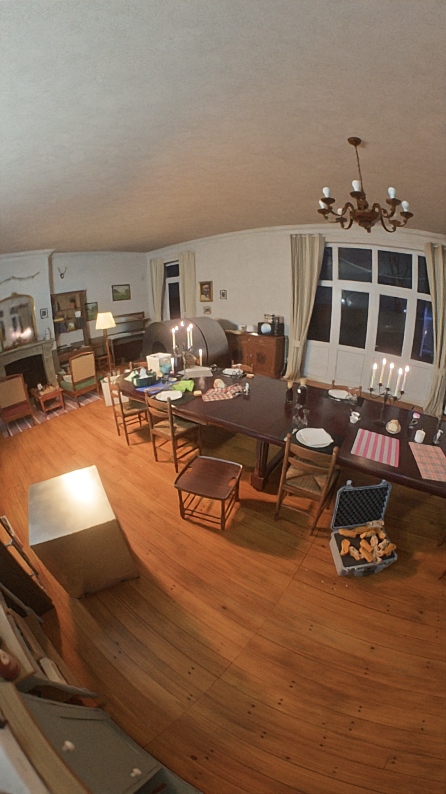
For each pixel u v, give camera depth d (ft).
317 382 17.472
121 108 2.777
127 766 0.775
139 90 2.264
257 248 16.162
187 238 17.865
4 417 10.965
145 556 5.654
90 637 3.464
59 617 3.729
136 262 22.330
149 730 1.802
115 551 4.224
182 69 1.773
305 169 6.087
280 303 16.867
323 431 5.988
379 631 3.162
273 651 3.338
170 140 4.600
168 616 4.177
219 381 9.252
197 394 8.654
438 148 2.303
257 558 5.561
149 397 8.687
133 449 10.277
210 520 6.519
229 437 11.006
